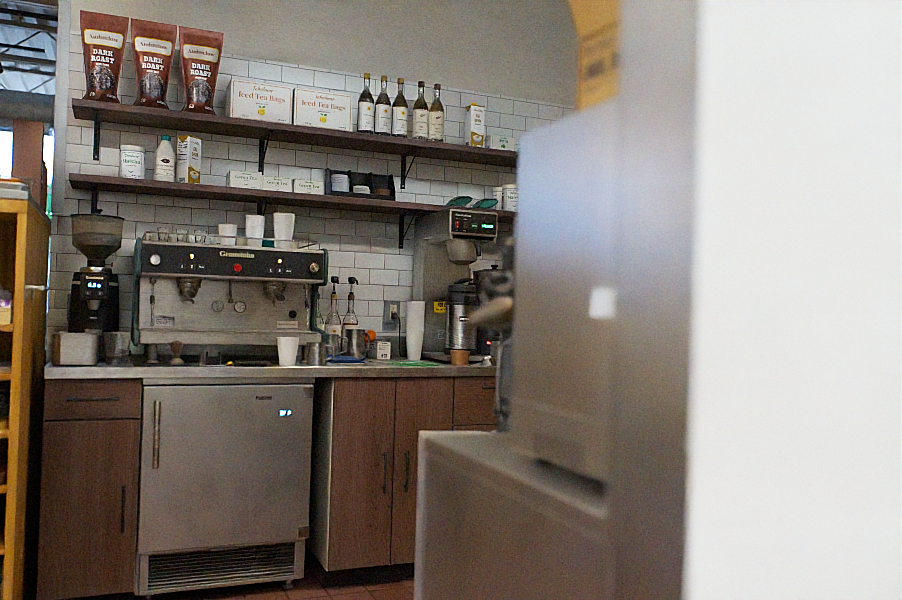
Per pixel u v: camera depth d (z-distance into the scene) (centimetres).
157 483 286.4
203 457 292.7
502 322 161.3
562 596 119.5
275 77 370.9
